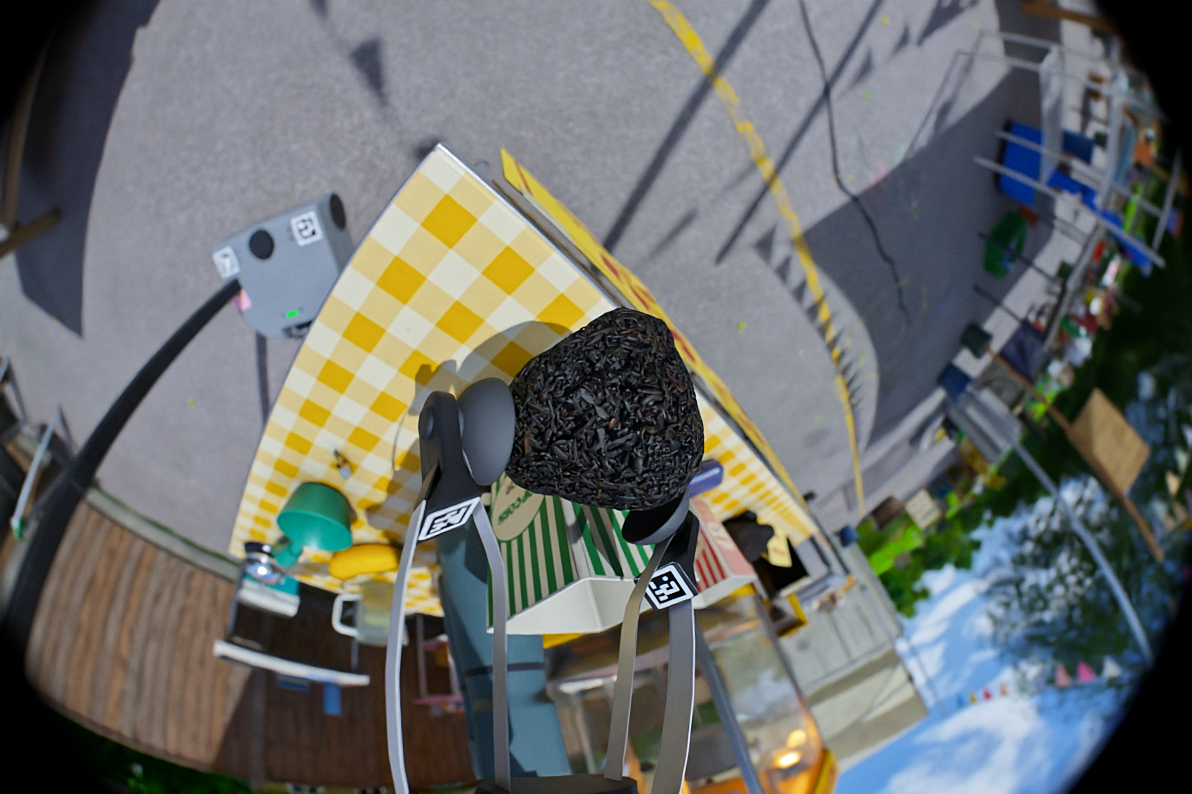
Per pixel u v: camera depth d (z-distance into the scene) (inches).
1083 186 20.78
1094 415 34.65
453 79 24.72
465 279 8.72
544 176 32.84
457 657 12.00
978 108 30.72
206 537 54.87
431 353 9.79
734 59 27.46
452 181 7.15
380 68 22.01
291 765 36.07
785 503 24.13
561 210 17.54
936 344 73.17
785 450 79.86
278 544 12.85
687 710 3.75
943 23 21.10
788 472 88.84
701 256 42.49
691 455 5.21
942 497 200.78
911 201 42.54
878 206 42.15
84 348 21.59
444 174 7.00
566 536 6.95
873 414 84.44
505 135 29.37
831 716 100.87
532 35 23.60
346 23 18.00
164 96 13.22
